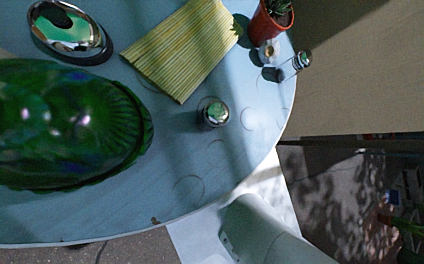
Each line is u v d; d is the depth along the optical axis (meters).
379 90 0.543
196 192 0.220
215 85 0.248
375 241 2.178
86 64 0.164
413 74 0.461
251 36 0.283
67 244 0.151
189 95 0.215
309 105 0.830
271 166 0.400
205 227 0.300
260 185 0.377
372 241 2.127
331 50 0.682
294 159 1.408
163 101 0.206
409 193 3.168
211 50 0.239
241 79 0.275
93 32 0.150
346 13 0.599
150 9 0.205
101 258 0.687
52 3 0.128
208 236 0.301
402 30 0.473
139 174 0.186
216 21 0.246
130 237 0.746
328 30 0.672
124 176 0.178
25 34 0.147
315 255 0.176
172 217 0.201
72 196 0.155
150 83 0.199
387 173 2.616
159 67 0.199
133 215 0.180
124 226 0.175
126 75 0.186
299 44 0.821
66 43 0.139
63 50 0.142
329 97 0.717
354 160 2.022
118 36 0.185
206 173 0.229
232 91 0.264
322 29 0.695
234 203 0.326
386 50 0.513
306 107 0.852
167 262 0.820
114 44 0.182
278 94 0.322
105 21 0.179
